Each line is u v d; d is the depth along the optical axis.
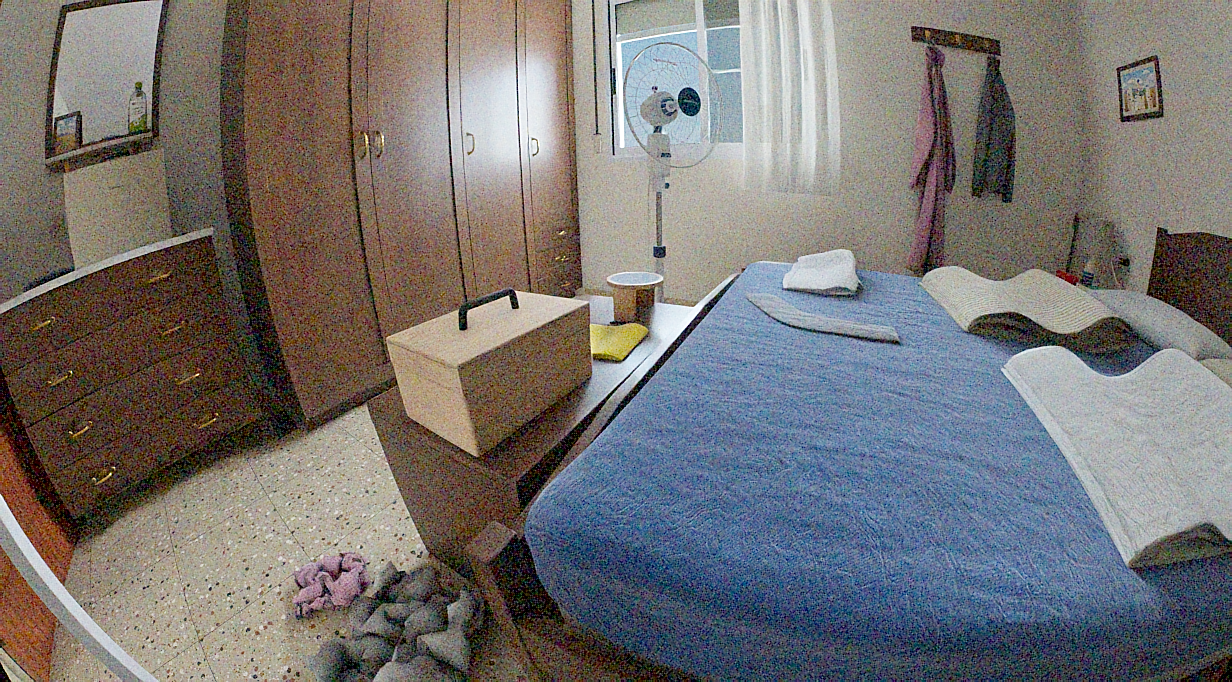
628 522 0.309
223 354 0.946
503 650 0.577
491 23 1.623
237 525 0.730
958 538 0.230
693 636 0.267
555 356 0.640
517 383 0.568
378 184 1.325
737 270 2.267
